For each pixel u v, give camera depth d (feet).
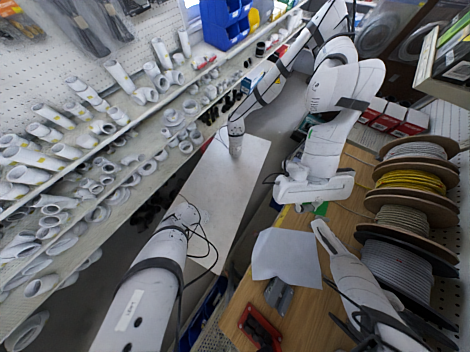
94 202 2.399
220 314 2.244
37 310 3.442
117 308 0.470
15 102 1.637
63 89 1.881
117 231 4.237
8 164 1.733
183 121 3.204
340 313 1.404
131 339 0.410
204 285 3.581
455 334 0.959
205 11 2.648
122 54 2.172
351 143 2.474
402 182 1.452
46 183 1.687
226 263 3.388
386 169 1.656
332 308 1.423
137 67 2.428
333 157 0.762
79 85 1.811
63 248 2.606
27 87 1.646
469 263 1.085
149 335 0.436
